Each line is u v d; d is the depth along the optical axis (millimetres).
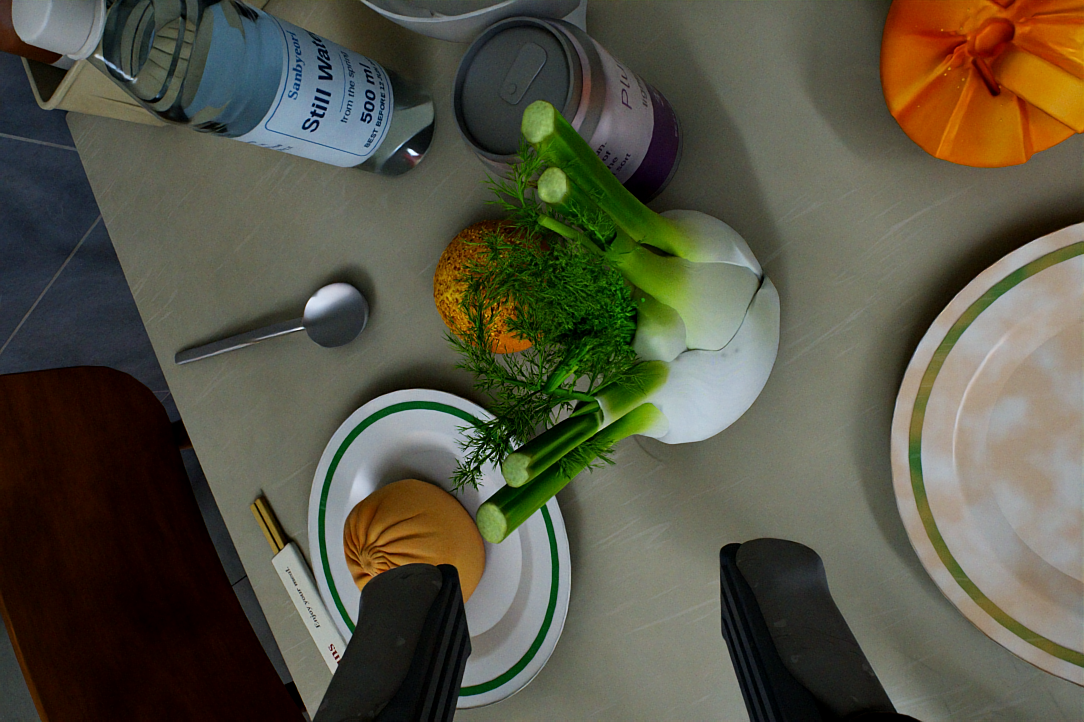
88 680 610
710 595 375
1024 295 293
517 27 287
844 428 342
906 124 291
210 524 1694
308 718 1563
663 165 350
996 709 314
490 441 219
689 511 379
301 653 516
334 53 373
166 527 730
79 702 596
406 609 97
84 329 957
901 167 327
